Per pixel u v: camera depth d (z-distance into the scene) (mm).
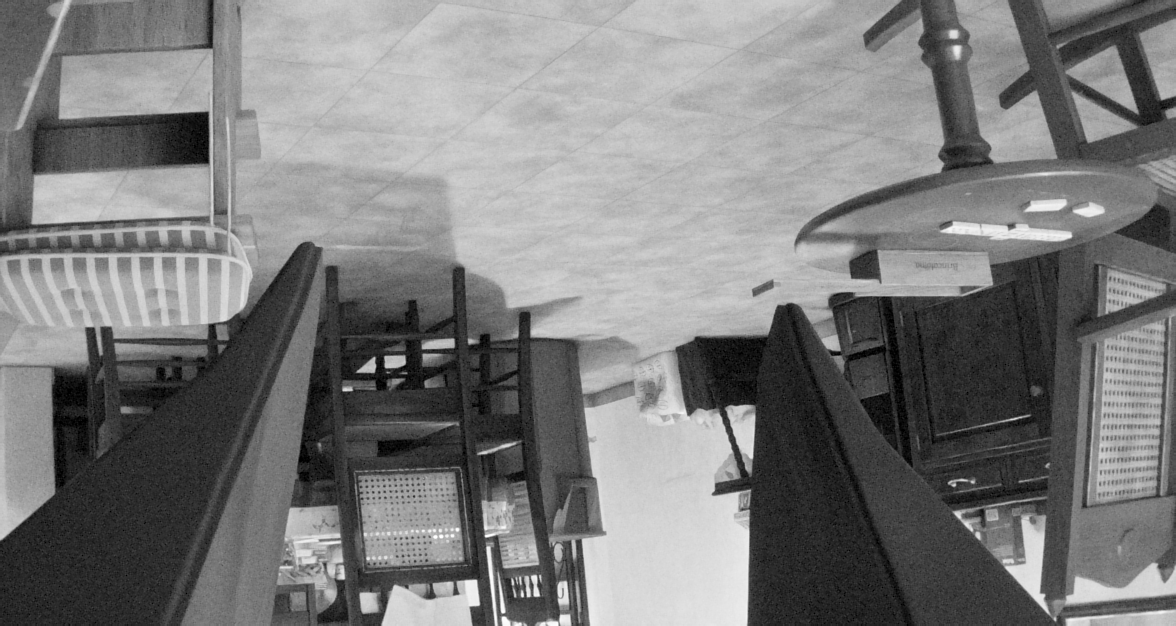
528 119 2676
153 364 4175
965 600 120
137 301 1666
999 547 4004
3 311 3840
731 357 5475
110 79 2224
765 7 2226
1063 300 1844
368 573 3530
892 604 119
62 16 475
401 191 3072
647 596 6326
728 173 3180
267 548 143
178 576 105
